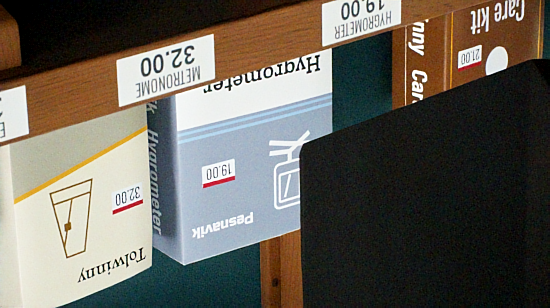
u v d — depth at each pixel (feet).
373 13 3.007
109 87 2.615
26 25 2.777
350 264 0.361
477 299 0.257
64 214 2.929
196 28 2.742
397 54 3.571
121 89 2.631
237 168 3.229
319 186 0.393
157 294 3.633
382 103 4.001
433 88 3.520
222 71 2.780
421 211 0.290
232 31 2.772
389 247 0.319
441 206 0.276
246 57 2.811
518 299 0.235
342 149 0.361
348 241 0.361
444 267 0.277
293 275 3.792
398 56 3.570
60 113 2.559
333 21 2.937
